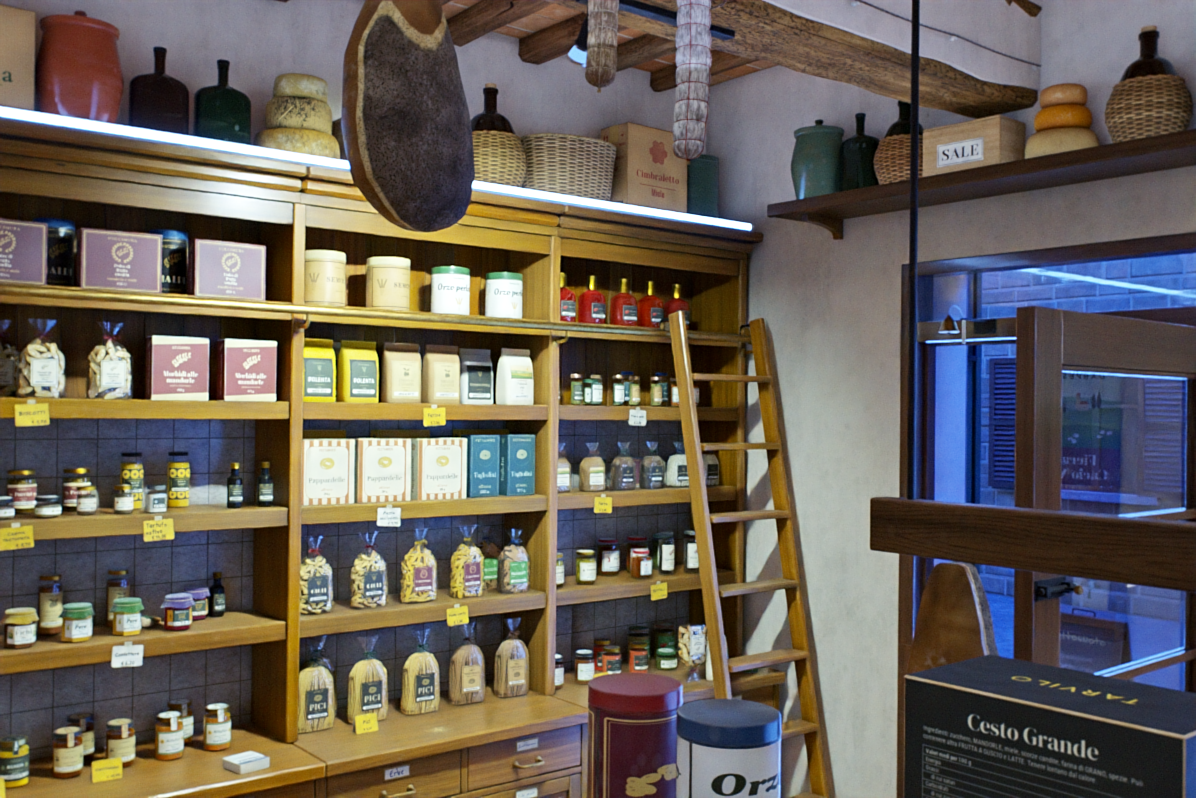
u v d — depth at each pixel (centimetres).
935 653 168.9
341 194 326.7
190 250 311.4
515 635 374.7
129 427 317.8
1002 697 86.2
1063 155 311.5
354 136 190.4
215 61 334.2
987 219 357.8
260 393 320.0
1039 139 321.1
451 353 362.2
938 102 339.6
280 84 327.8
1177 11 312.7
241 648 337.7
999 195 354.6
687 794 119.0
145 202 295.6
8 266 279.7
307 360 329.3
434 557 378.5
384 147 190.6
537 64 405.8
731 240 425.0
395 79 191.1
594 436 420.7
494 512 362.8
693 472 384.1
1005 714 85.9
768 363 413.5
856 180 378.7
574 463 414.9
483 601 360.2
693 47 242.7
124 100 318.3
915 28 167.5
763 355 414.0
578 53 252.6
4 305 298.2
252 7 341.2
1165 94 296.3
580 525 416.7
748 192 439.4
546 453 376.8
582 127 418.9
